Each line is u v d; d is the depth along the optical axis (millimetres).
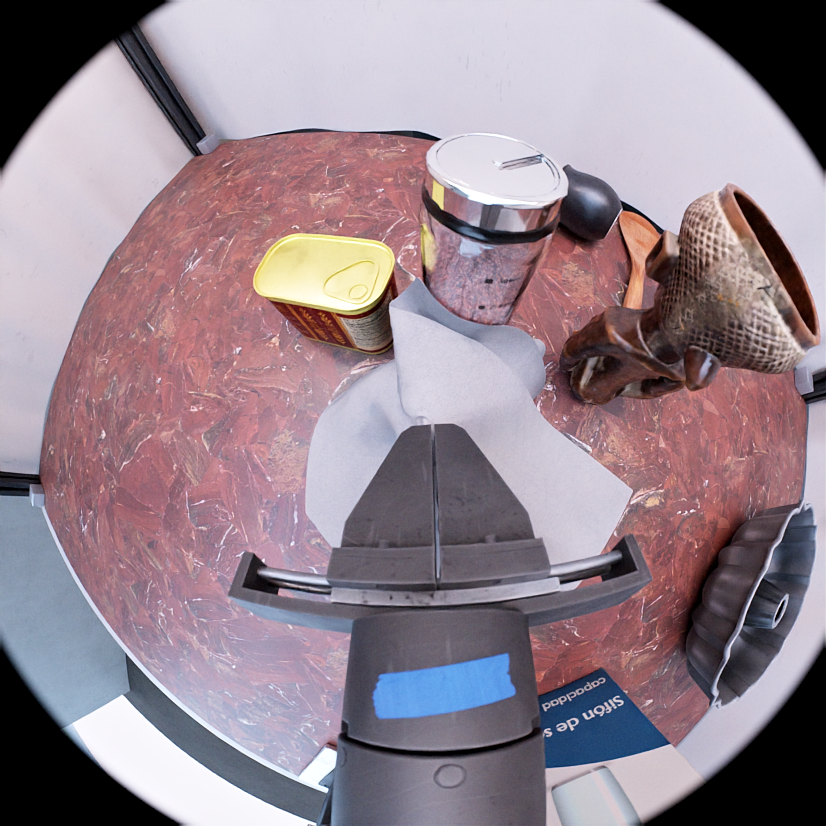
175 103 214
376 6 98
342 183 292
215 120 309
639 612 182
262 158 328
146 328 276
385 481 117
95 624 682
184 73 159
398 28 134
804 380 173
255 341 255
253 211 296
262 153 332
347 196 285
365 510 106
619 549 80
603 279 246
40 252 157
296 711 181
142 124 200
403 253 262
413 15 112
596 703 130
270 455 234
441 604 74
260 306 263
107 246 316
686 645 145
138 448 245
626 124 158
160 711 776
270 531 222
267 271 176
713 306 61
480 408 163
